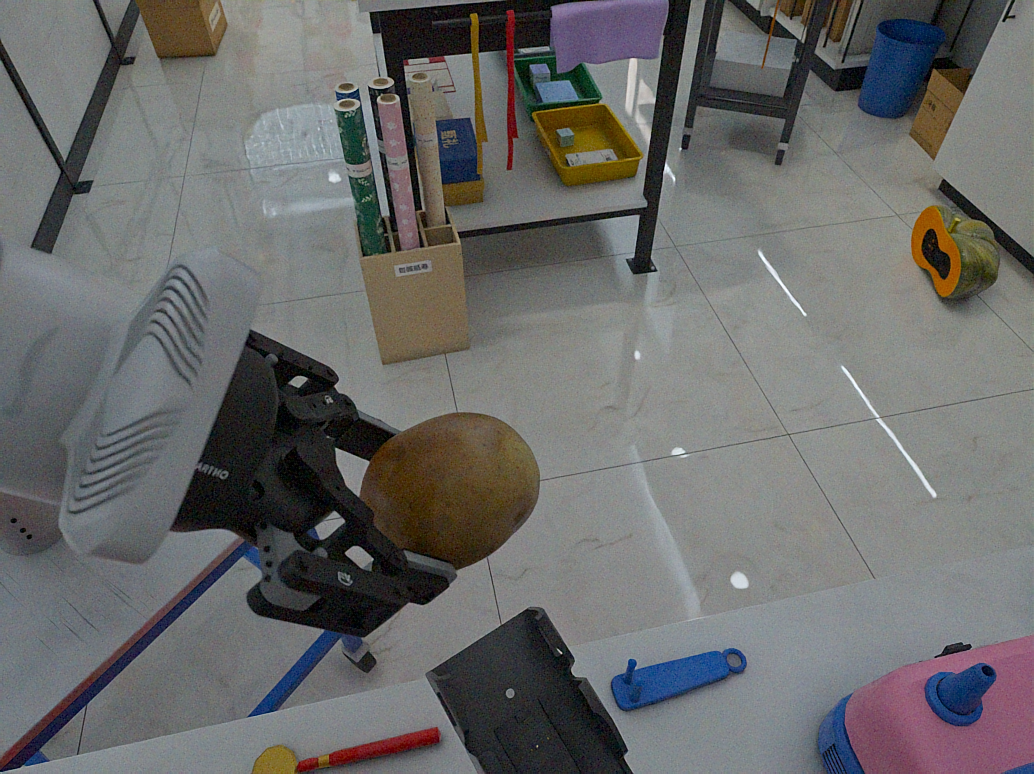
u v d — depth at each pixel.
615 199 2.057
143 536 0.187
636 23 1.617
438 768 0.550
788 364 1.955
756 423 1.815
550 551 1.572
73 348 0.204
